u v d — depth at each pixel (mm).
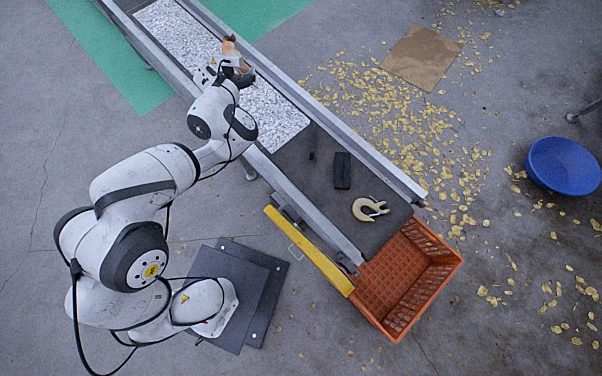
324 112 946
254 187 1452
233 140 597
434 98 1640
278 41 1873
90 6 2090
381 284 1230
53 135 1629
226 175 1486
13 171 1541
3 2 2146
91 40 1941
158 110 1676
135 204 383
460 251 1287
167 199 436
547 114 1568
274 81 1072
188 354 1160
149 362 1153
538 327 1155
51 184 1501
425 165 1468
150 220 420
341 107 1637
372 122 1588
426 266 1253
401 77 1704
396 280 1237
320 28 1909
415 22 1900
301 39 1873
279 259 1290
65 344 1191
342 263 811
